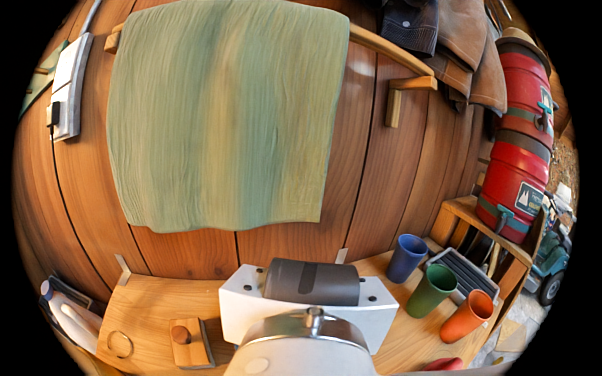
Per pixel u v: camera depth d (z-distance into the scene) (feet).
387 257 1.325
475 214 1.165
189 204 0.475
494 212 0.846
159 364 0.319
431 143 1.097
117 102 0.302
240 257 0.975
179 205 0.460
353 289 0.319
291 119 0.488
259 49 0.379
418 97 0.915
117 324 0.381
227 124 0.413
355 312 0.293
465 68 0.558
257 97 0.421
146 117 0.349
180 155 0.422
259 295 0.329
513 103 0.515
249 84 0.398
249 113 0.422
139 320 0.501
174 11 0.248
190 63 0.343
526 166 0.491
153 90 0.330
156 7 0.215
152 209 0.423
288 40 0.393
